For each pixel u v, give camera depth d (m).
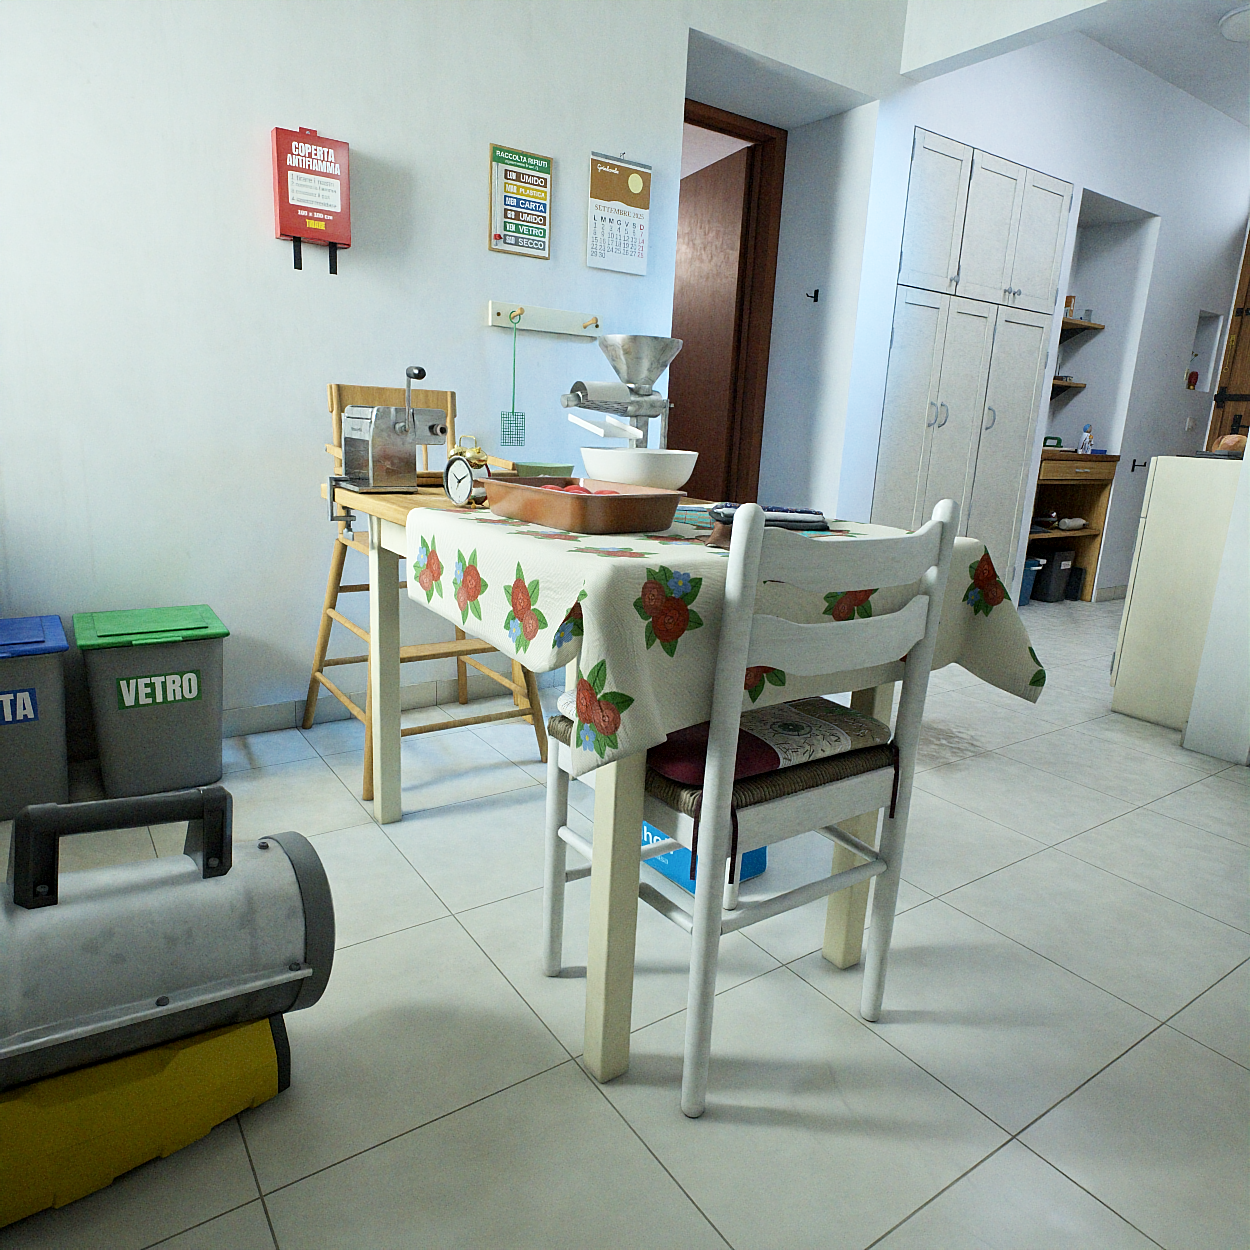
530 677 2.274
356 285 2.321
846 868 1.450
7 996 0.884
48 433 2.004
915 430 3.785
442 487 1.853
